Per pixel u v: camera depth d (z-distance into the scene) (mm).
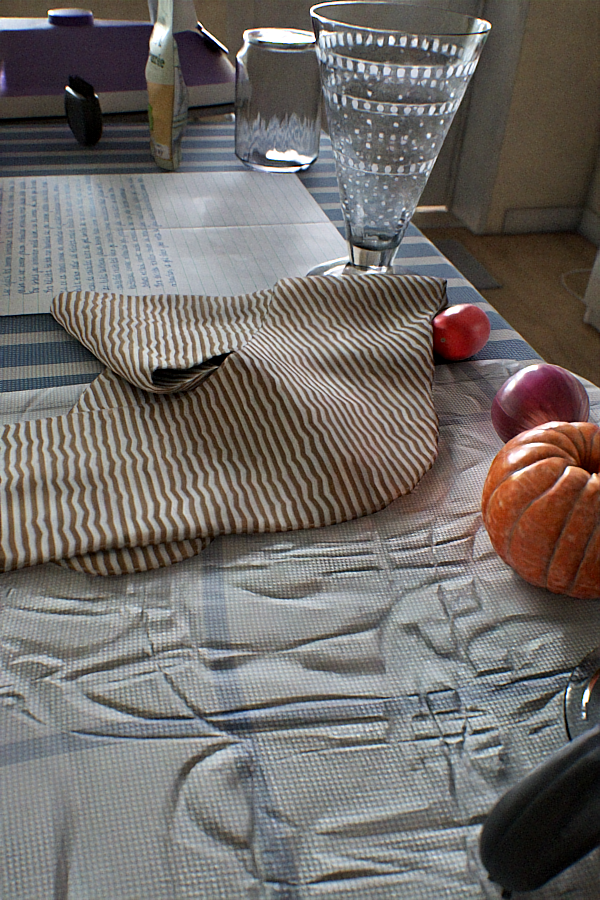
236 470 322
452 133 2983
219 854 205
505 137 2765
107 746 227
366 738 234
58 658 250
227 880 200
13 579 275
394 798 220
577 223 3023
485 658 260
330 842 209
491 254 2820
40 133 671
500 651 263
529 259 2804
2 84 698
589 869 207
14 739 227
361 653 259
